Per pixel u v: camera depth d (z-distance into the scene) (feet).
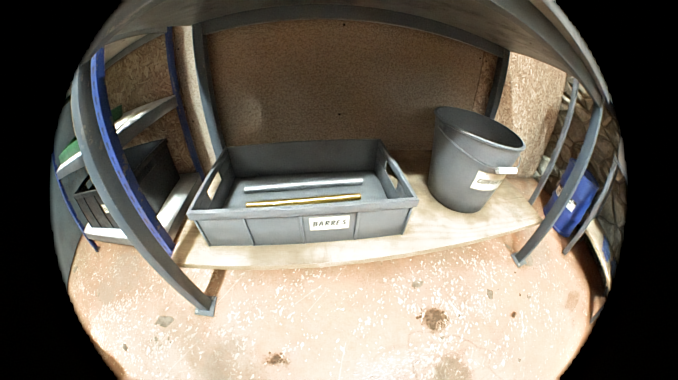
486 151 1.336
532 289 1.691
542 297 1.559
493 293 1.773
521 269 1.953
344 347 1.480
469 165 1.498
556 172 2.991
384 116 2.576
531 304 1.539
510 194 2.124
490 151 1.318
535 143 3.114
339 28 1.828
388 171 2.378
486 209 1.904
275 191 2.015
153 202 1.869
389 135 2.762
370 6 1.531
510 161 1.351
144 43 1.303
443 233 1.662
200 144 2.438
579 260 1.785
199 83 1.777
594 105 0.683
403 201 1.385
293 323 1.634
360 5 1.524
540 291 1.634
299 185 1.997
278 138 2.590
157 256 1.039
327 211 1.350
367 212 1.433
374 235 1.610
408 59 2.111
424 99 2.463
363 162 2.277
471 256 2.198
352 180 2.071
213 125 2.123
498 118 2.708
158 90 1.820
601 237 1.314
